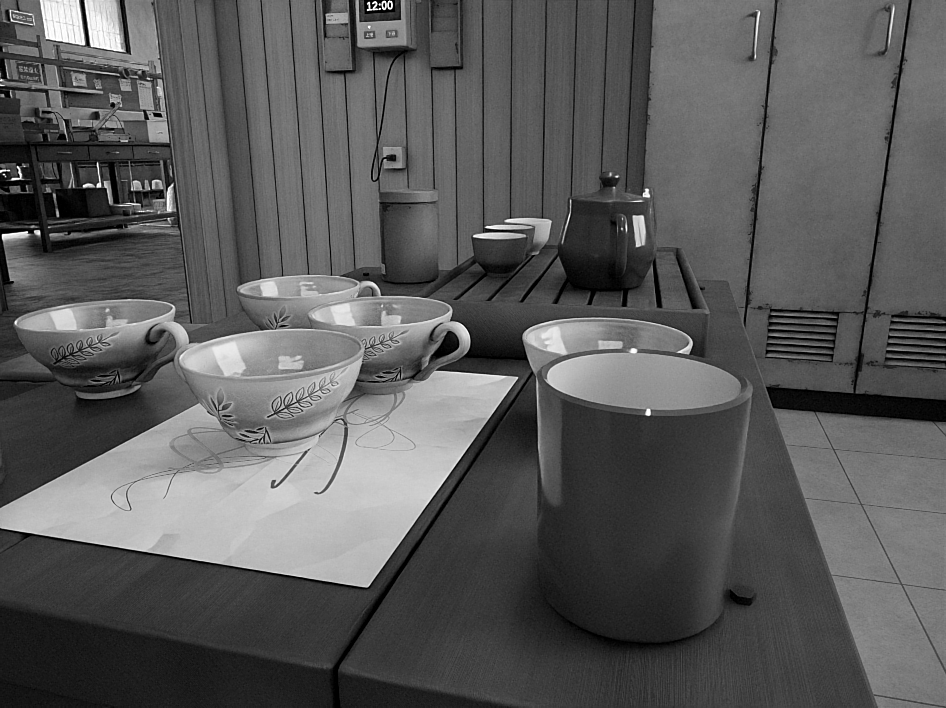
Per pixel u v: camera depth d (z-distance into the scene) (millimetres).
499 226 882
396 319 586
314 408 405
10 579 308
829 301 1931
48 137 5255
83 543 336
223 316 2831
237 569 314
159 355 645
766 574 309
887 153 1821
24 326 524
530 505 370
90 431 470
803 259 1921
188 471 408
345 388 418
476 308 620
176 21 2491
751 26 1810
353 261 2772
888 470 1678
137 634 276
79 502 373
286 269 2858
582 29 2342
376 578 307
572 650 263
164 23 2505
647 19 2284
